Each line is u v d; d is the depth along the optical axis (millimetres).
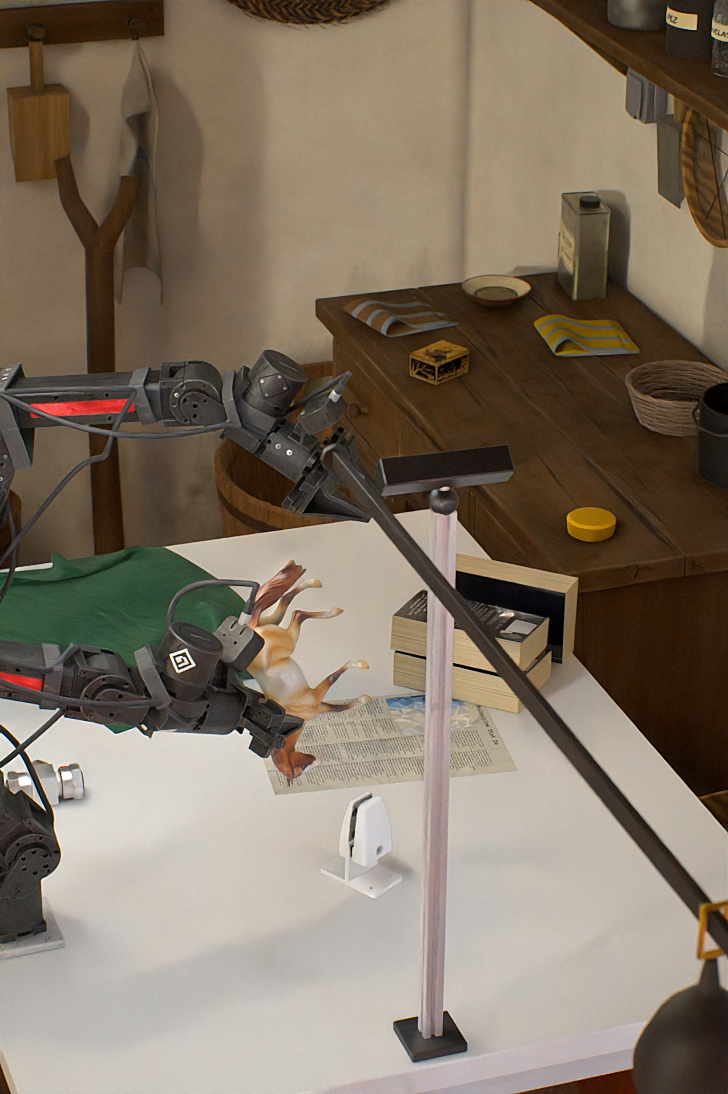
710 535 3910
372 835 2950
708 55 4176
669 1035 1564
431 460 2426
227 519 5318
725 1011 1562
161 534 5679
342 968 2842
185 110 5280
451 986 2815
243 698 2862
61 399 3108
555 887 2985
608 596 3865
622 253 4827
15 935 2865
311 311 5564
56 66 5155
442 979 2687
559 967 2847
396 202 5519
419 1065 2693
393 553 3734
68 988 2806
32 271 5323
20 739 3267
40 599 3597
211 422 3112
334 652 3473
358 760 3228
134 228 5339
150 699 2770
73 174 5056
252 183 5395
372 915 2932
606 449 4182
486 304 4729
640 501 4012
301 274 5519
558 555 3846
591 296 4765
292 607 3585
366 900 2958
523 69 5159
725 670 3994
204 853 3041
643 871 3015
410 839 3071
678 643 3943
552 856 3042
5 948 2853
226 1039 2729
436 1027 2713
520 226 5287
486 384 4414
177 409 3112
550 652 3397
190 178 5346
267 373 3098
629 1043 2768
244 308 5511
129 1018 2760
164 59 5220
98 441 5249
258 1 5177
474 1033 2742
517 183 5271
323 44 5316
